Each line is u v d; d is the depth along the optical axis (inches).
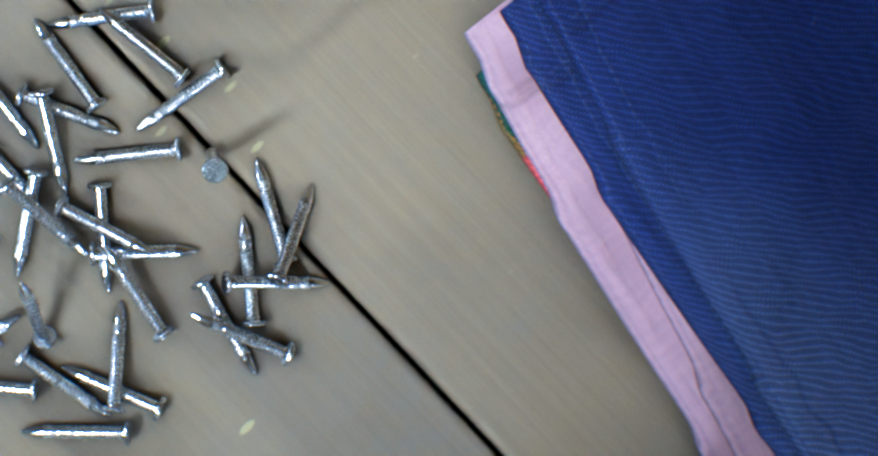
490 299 14.76
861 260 14.14
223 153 14.85
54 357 14.77
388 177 14.80
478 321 14.75
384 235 14.79
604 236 14.44
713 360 14.30
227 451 14.73
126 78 14.85
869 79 14.20
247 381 14.75
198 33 14.86
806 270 14.14
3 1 14.88
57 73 14.86
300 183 14.81
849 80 14.20
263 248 14.79
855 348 14.11
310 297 14.77
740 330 14.12
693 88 14.23
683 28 14.27
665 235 14.26
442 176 14.80
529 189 14.79
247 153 14.82
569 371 14.73
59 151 14.67
